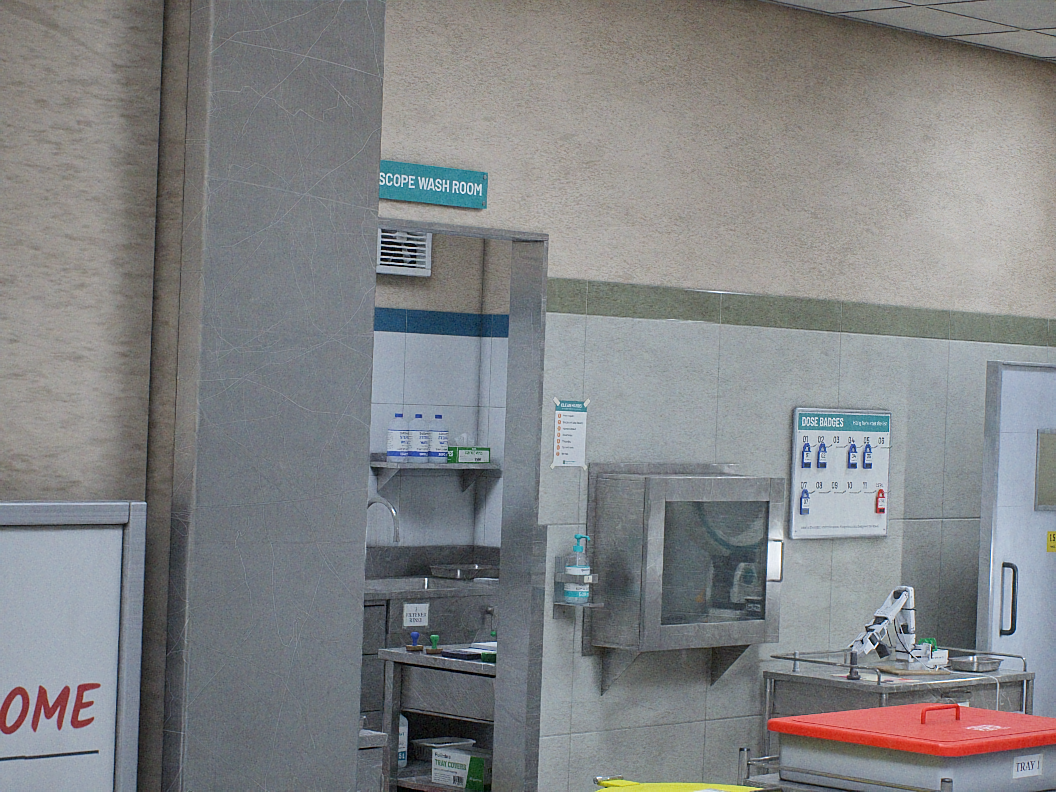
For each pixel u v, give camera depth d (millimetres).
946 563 8928
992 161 9066
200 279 1413
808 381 8356
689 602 8175
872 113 8567
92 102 1414
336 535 1487
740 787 5466
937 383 8860
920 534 8815
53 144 1396
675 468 7894
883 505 8617
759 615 7984
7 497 1382
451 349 11357
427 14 7124
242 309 1433
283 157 1451
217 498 1424
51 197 1396
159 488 1448
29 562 1368
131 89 1432
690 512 8181
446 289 11333
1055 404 8840
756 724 8218
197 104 1418
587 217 7603
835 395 8458
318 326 1473
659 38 7806
